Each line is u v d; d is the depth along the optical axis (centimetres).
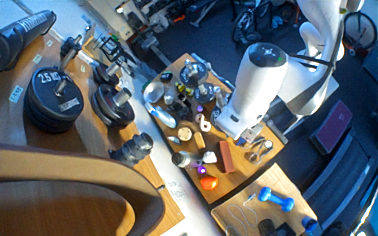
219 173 68.4
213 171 69.9
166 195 46.4
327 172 88.7
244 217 53.1
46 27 23.6
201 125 78.4
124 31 300.7
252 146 67.7
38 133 16.8
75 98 26.6
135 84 128.8
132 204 26.9
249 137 35.9
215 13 261.4
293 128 133.4
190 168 74.7
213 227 54.5
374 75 82.1
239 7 246.3
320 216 72.9
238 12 239.3
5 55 7.5
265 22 204.7
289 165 121.1
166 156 78.5
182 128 80.0
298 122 122.0
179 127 86.6
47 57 28.2
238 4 252.7
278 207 49.0
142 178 26.1
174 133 86.3
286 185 52.0
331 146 92.5
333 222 66.9
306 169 111.1
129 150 35.1
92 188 22.9
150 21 259.4
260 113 27.2
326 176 87.8
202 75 57.8
